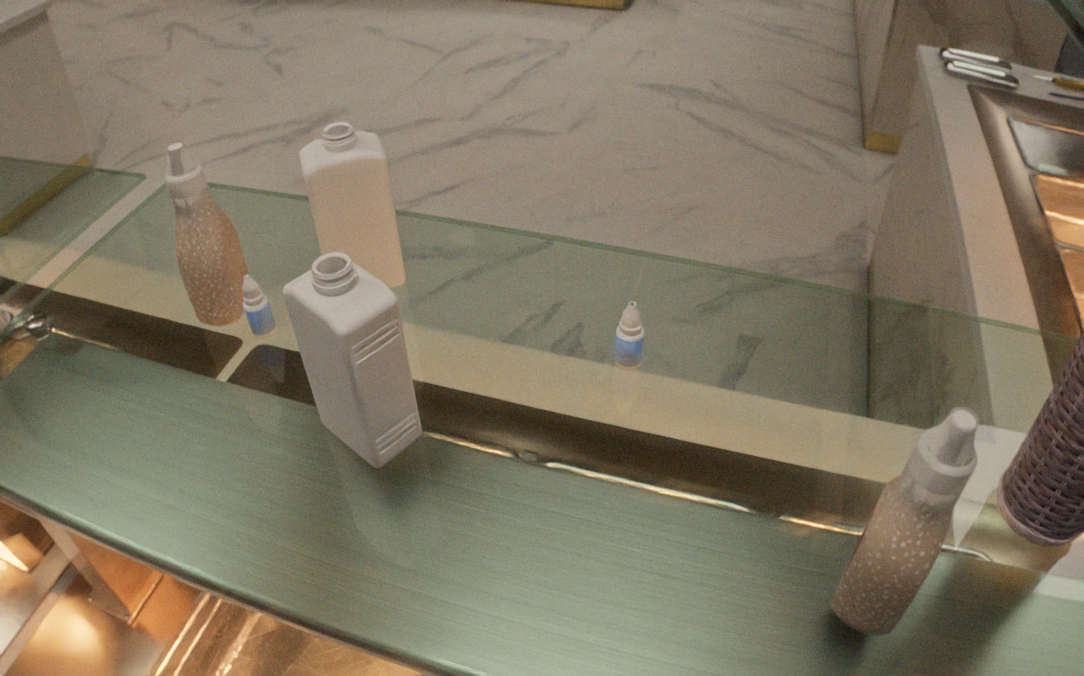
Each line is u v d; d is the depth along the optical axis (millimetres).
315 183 665
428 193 3290
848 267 2865
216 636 917
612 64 4311
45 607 881
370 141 686
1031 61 3014
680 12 5010
